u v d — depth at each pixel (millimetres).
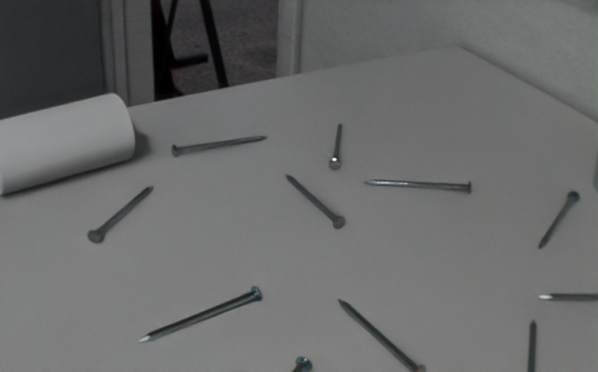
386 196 582
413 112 701
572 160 639
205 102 704
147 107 692
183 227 540
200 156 622
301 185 583
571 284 499
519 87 759
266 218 553
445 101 724
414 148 645
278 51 1178
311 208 565
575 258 523
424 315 471
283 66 1170
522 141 663
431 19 878
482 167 623
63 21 1911
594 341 453
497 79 772
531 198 586
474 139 663
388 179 602
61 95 2004
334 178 601
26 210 551
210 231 537
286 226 545
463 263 516
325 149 638
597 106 702
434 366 434
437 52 825
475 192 591
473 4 813
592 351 445
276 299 480
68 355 431
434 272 507
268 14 3549
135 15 2050
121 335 447
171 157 620
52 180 575
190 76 2946
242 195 577
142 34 2087
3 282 482
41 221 540
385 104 713
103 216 548
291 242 530
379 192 586
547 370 432
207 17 2426
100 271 496
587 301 484
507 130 679
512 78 777
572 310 477
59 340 441
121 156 592
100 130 572
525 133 676
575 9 696
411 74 773
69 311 462
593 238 544
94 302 470
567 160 638
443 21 861
